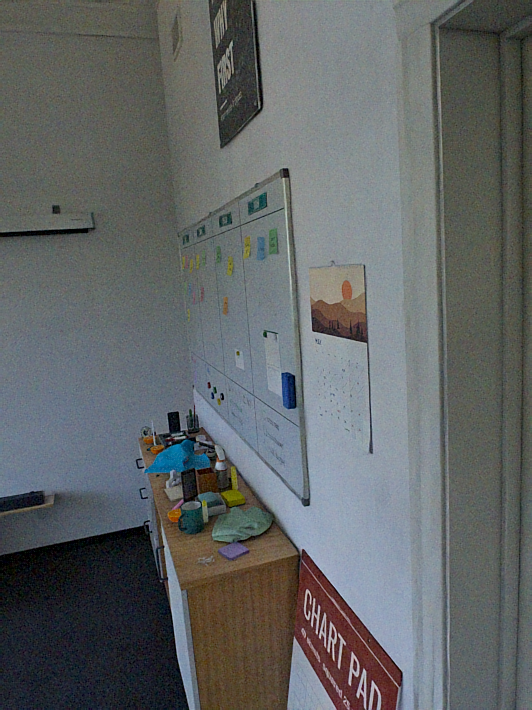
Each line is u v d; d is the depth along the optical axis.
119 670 2.259
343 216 1.149
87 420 3.282
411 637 1.082
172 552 1.757
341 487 1.337
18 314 3.072
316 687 1.537
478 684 0.989
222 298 2.285
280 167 1.474
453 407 0.880
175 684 2.159
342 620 1.402
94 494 3.356
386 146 0.954
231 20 1.679
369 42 0.963
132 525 3.464
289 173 1.416
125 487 3.416
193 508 1.935
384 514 1.133
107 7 2.996
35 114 2.961
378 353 1.076
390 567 1.135
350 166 1.092
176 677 2.198
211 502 2.023
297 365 1.498
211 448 2.658
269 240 1.592
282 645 1.724
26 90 2.929
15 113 2.927
